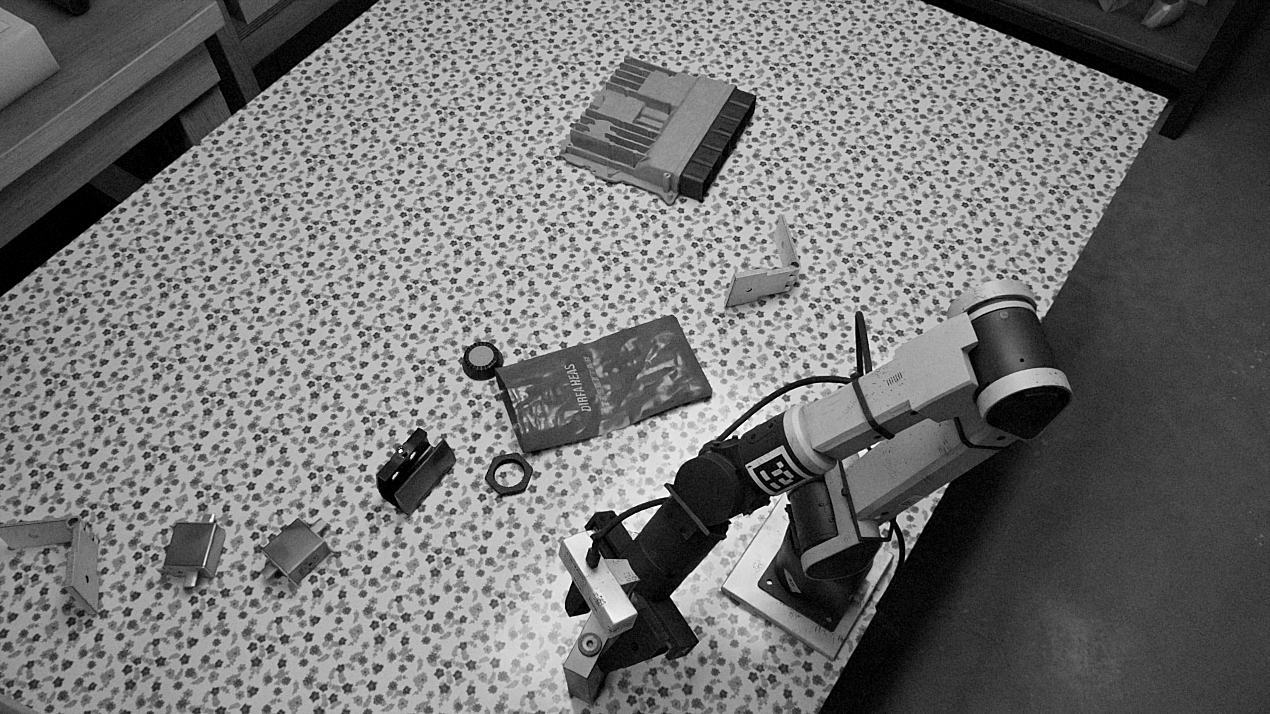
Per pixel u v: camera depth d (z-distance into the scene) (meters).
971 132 1.414
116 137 1.383
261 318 1.243
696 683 0.999
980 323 0.716
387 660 1.013
